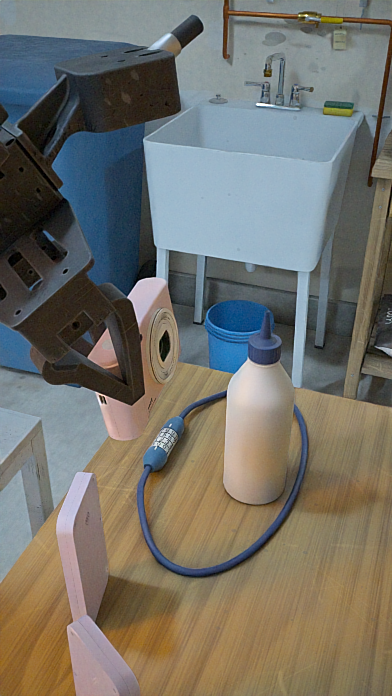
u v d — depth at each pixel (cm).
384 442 87.8
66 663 61.7
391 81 223.3
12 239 31.1
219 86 243.4
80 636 47.8
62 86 30.4
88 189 208.4
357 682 60.5
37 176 30.3
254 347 69.4
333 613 66.4
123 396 36.5
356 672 61.3
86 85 29.1
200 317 277.5
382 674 61.2
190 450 86.1
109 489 80.2
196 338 270.9
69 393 239.4
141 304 40.9
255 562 71.5
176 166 199.3
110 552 72.4
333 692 59.7
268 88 230.6
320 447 86.8
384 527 75.7
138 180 246.0
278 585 69.1
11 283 28.7
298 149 232.1
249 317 251.0
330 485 81.2
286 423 73.1
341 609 66.8
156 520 76.2
